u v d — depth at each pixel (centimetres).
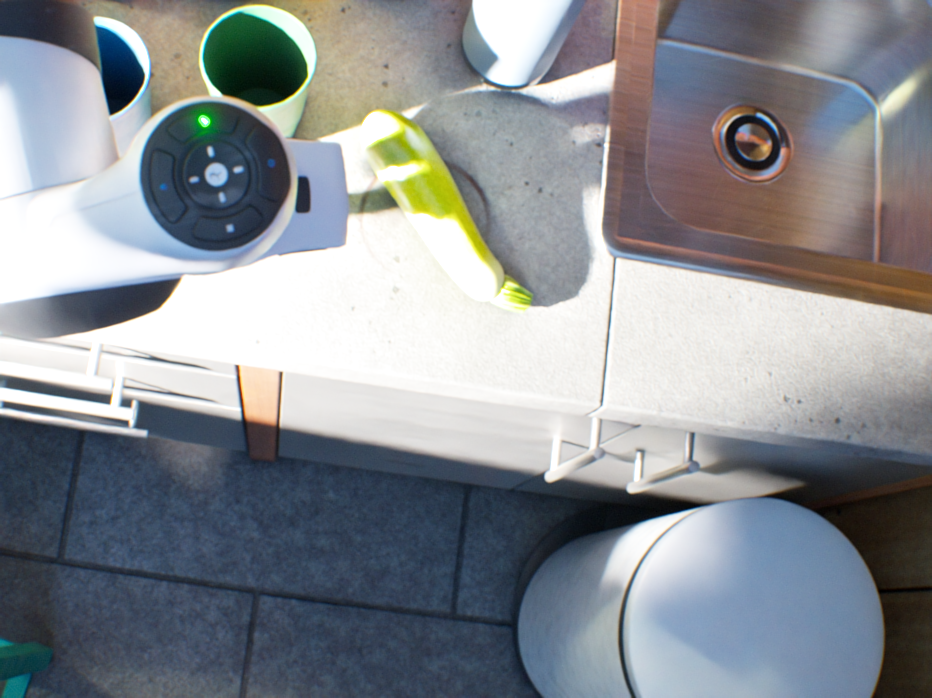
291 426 142.3
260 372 113.2
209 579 175.3
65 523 173.8
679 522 129.9
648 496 165.7
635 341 96.4
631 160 99.6
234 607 175.0
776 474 134.7
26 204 53.7
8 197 54.1
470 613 180.7
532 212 97.4
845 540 130.4
